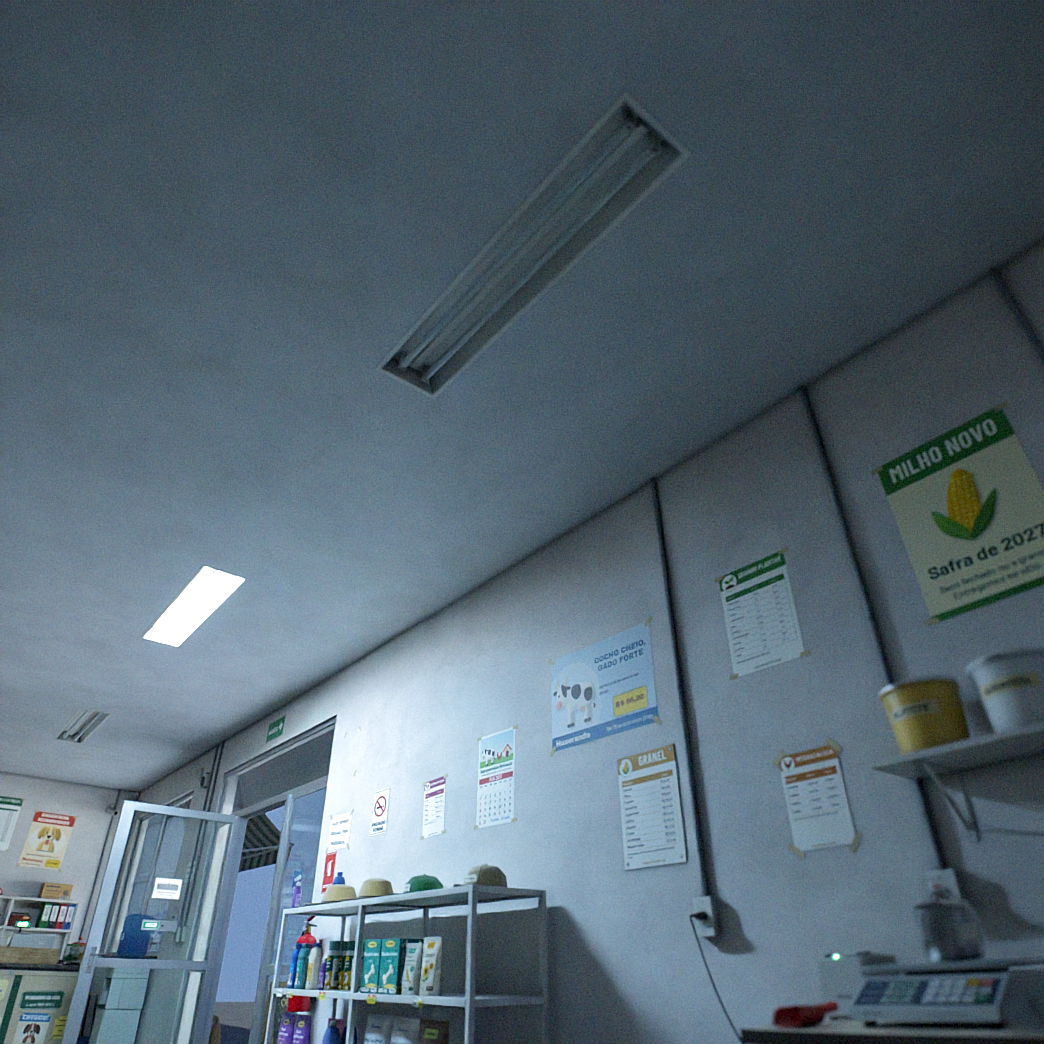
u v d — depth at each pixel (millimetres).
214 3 1656
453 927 3316
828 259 2294
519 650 3681
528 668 3568
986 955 1700
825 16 1690
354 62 1779
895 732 1894
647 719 2841
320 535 3722
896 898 1908
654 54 1769
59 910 7768
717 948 2263
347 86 1829
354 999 3022
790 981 2047
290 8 1671
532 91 1847
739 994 2151
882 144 1964
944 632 2061
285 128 1921
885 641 2192
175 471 3241
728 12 1686
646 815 2672
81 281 2338
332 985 3285
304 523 3623
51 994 6263
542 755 3257
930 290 2397
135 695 5857
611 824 2795
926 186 2071
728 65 1791
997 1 1651
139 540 3754
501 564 3997
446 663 4203
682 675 2782
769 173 2043
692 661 2767
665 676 2848
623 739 2905
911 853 1920
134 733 6800
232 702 6001
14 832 8032
